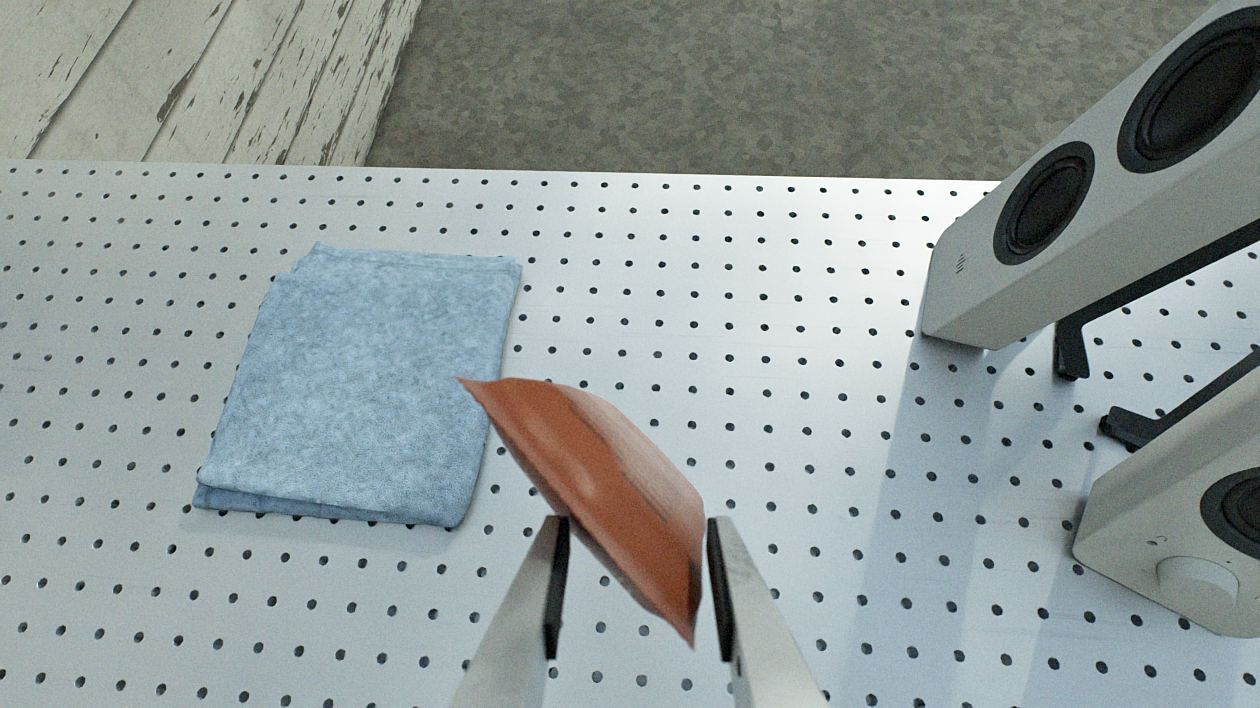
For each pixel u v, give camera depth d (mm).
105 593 395
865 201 503
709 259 486
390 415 424
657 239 497
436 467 404
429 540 400
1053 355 436
